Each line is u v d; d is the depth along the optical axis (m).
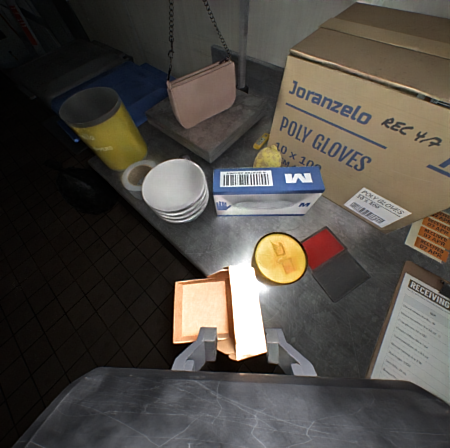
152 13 0.849
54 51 0.978
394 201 0.364
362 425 0.075
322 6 0.469
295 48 0.310
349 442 0.070
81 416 0.082
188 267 1.289
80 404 0.087
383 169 0.337
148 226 1.457
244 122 0.551
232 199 0.399
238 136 0.571
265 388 0.091
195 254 0.444
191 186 0.445
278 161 0.471
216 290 0.236
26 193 1.695
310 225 0.458
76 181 1.251
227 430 0.075
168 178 0.445
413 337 0.340
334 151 0.380
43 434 0.074
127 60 0.987
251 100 0.594
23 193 1.697
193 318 0.225
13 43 2.431
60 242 1.444
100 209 1.438
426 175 0.298
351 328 0.357
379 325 0.356
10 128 2.164
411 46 0.286
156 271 1.292
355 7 0.368
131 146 0.527
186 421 0.079
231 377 0.097
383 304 0.371
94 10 1.132
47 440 0.073
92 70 0.879
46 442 0.073
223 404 0.085
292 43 0.568
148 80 0.787
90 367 1.066
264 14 0.564
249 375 0.098
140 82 0.781
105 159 0.530
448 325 0.345
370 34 0.312
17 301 1.262
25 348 1.131
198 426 0.077
